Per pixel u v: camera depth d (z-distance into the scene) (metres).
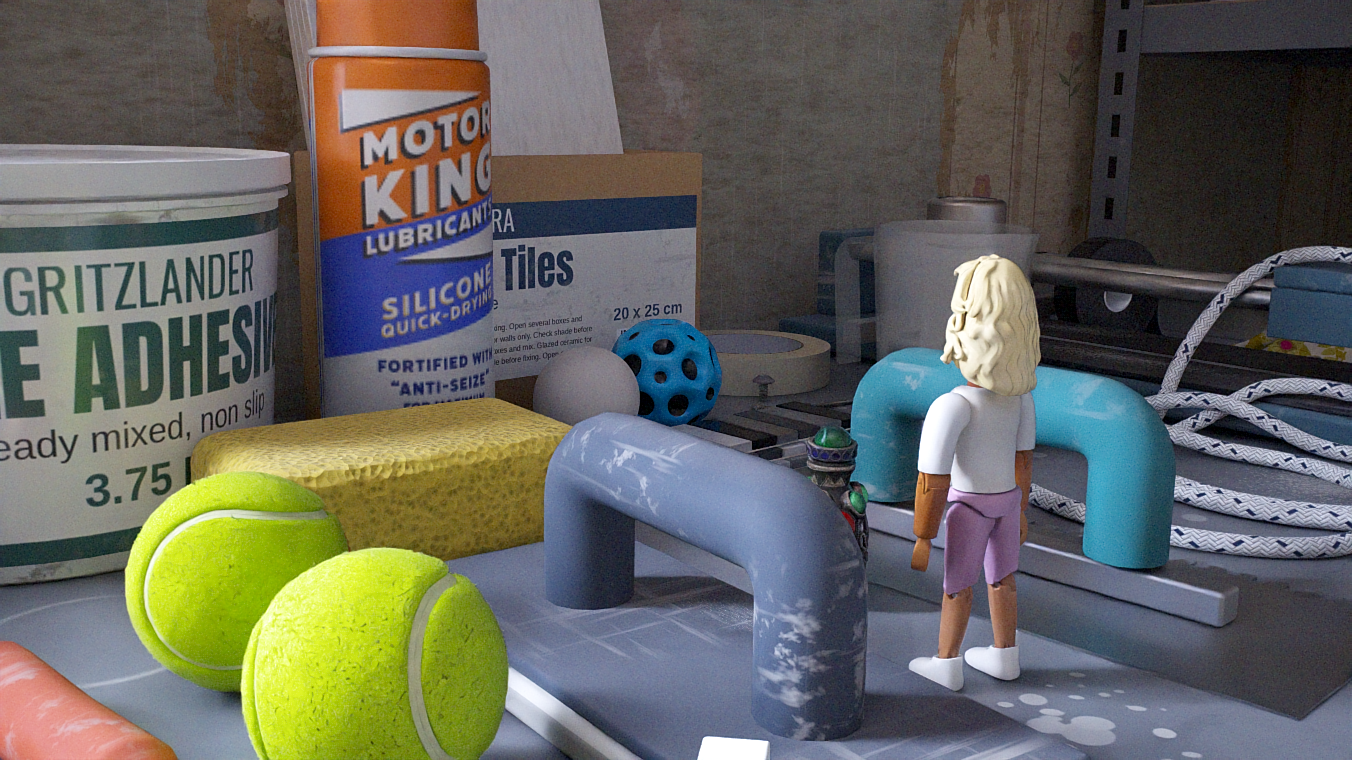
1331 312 0.752
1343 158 1.707
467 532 0.515
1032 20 1.244
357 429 0.539
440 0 0.588
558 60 0.832
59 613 0.479
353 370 0.608
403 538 0.499
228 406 0.548
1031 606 0.495
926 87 1.161
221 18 0.756
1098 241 1.037
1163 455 0.486
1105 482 0.491
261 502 0.399
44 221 0.478
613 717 0.364
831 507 0.358
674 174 0.798
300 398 0.823
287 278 0.806
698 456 0.384
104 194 0.482
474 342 0.623
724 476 0.370
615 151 0.853
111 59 0.722
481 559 0.488
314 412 0.765
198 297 0.523
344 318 0.606
